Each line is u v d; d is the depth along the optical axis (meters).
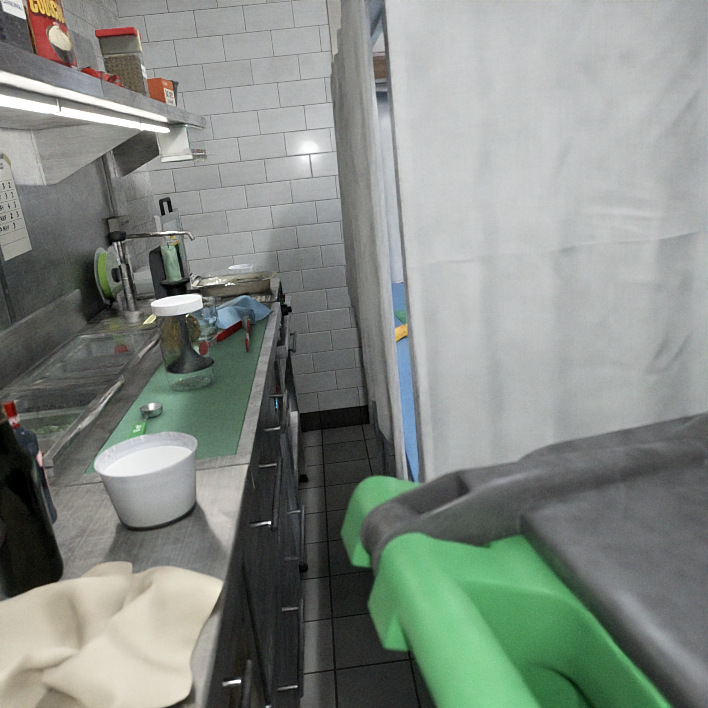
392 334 0.866
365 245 1.081
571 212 0.767
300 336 3.091
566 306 0.797
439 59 0.708
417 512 0.429
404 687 1.647
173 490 0.738
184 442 0.805
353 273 1.857
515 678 0.285
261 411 1.082
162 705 0.485
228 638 0.605
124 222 2.239
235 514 0.754
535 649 0.379
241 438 0.960
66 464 0.936
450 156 0.737
